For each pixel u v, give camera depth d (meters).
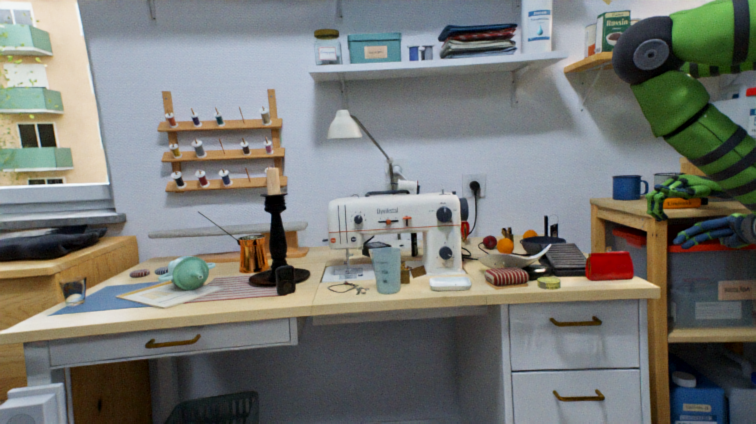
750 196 0.795
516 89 1.658
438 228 1.266
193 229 1.577
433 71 1.557
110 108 1.641
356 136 1.389
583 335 1.132
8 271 1.259
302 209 1.707
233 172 1.681
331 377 1.790
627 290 1.091
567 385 1.146
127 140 1.656
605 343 1.136
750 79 1.708
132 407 1.634
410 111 1.677
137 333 1.092
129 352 1.097
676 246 1.409
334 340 1.773
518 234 1.748
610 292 1.090
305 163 1.686
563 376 1.143
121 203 1.682
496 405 1.230
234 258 1.539
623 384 1.150
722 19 0.724
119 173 1.669
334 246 1.265
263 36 1.628
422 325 1.779
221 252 1.716
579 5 1.655
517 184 1.724
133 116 1.647
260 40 1.630
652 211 1.136
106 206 1.859
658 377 1.429
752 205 0.805
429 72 1.573
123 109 1.643
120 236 1.671
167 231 1.566
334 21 1.630
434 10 1.638
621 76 0.815
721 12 0.727
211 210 1.695
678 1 1.667
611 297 1.092
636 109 1.706
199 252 1.713
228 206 1.696
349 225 1.256
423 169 1.705
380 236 1.730
